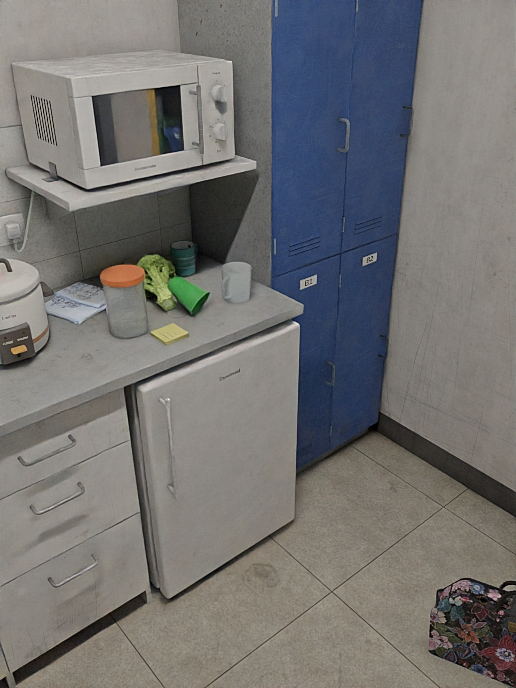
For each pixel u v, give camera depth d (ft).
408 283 8.002
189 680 6.113
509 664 5.936
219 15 5.983
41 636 5.933
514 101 6.221
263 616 6.713
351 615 6.717
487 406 7.679
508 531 7.705
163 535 6.281
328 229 6.907
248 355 6.072
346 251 7.255
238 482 6.724
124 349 5.626
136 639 6.491
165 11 6.364
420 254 7.709
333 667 6.219
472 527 7.764
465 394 7.879
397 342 8.479
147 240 7.223
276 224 6.386
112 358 5.496
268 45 5.621
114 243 6.967
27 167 5.954
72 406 5.045
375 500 8.167
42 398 4.988
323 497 8.219
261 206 6.426
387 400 8.995
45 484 5.293
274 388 6.510
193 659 6.299
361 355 8.228
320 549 7.483
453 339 7.744
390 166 7.166
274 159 6.059
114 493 5.832
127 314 5.909
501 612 5.746
